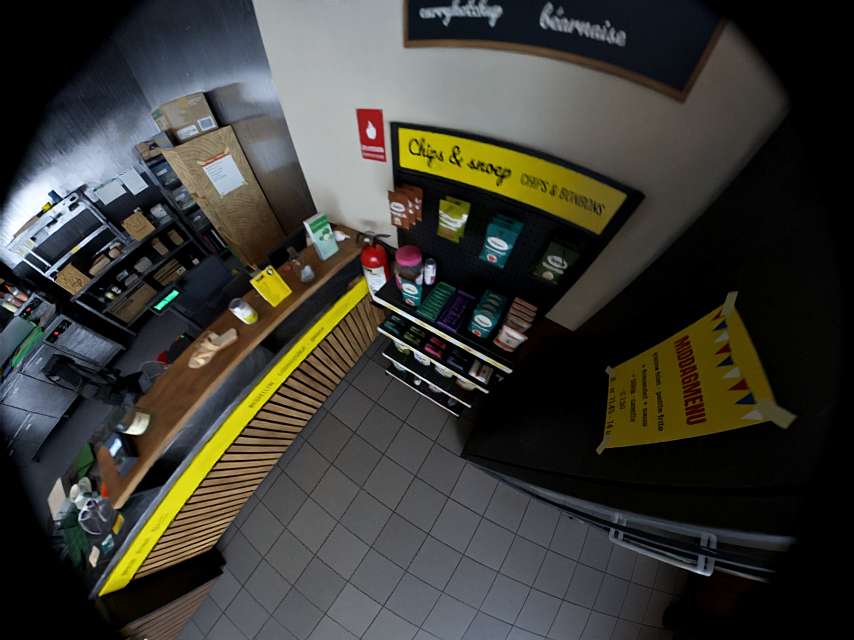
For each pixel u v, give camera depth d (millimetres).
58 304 960
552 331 886
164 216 1789
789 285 109
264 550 999
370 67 444
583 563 998
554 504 912
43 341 811
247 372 836
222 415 726
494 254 572
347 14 334
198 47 513
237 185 1142
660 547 567
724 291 207
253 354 887
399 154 598
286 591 870
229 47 492
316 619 794
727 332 186
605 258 534
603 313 590
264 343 922
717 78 138
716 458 140
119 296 1508
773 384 108
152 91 941
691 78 163
